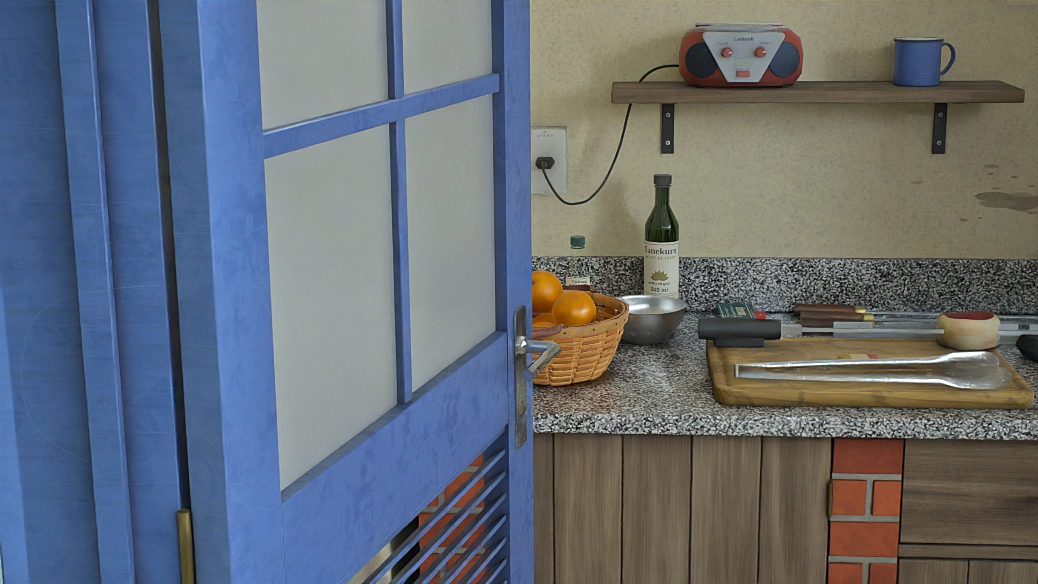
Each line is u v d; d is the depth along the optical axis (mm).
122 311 1143
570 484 2154
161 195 1124
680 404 2133
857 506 2125
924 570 2141
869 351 2312
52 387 1162
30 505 1187
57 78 1105
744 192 2637
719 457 2126
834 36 2562
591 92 2618
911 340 2374
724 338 2341
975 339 2298
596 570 2182
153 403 1158
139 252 1131
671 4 2571
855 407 2111
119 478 1163
